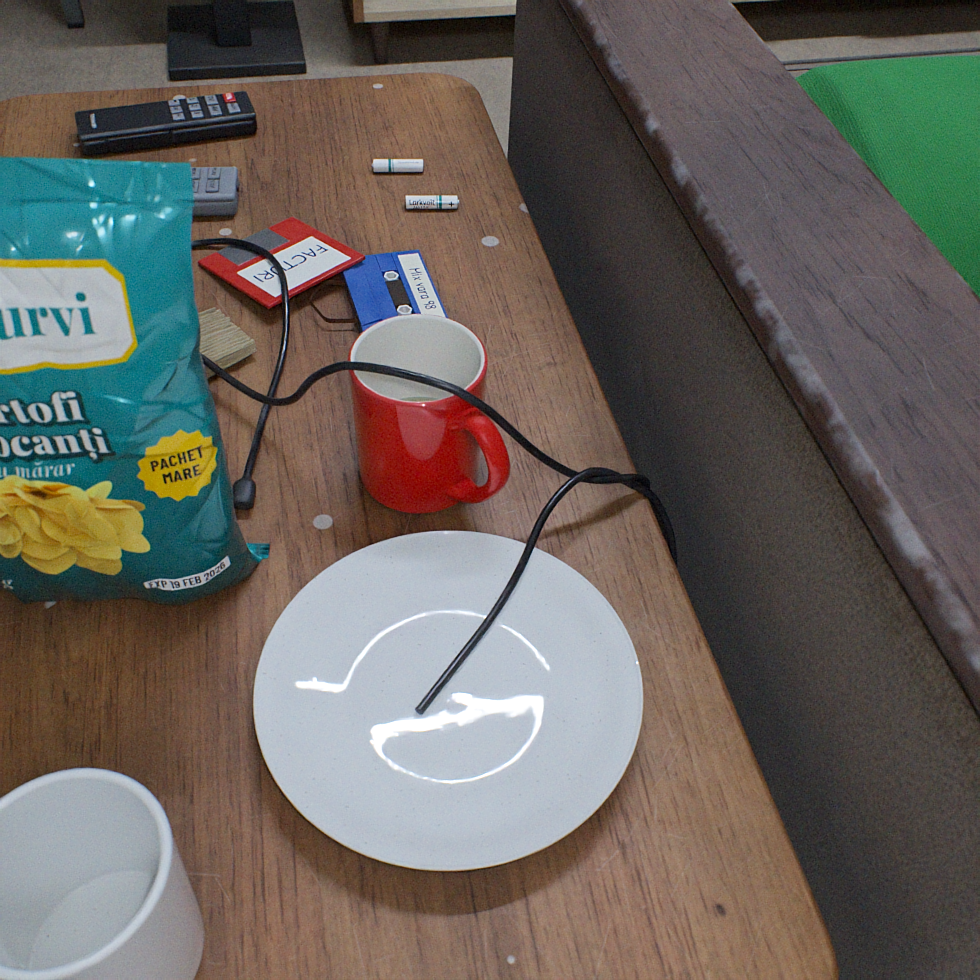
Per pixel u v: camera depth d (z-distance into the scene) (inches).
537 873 19.26
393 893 18.91
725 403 23.35
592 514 25.26
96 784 16.38
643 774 20.68
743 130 25.34
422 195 34.44
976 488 17.50
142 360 18.25
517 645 22.33
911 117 29.99
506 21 81.42
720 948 18.49
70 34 76.92
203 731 20.94
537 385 28.34
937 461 17.90
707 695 21.96
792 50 79.86
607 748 20.38
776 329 20.32
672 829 19.93
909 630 17.41
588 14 29.50
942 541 16.68
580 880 19.20
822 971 18.30
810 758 21.42
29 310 17.26
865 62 33.68
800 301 20.81
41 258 16.87
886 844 18.82
